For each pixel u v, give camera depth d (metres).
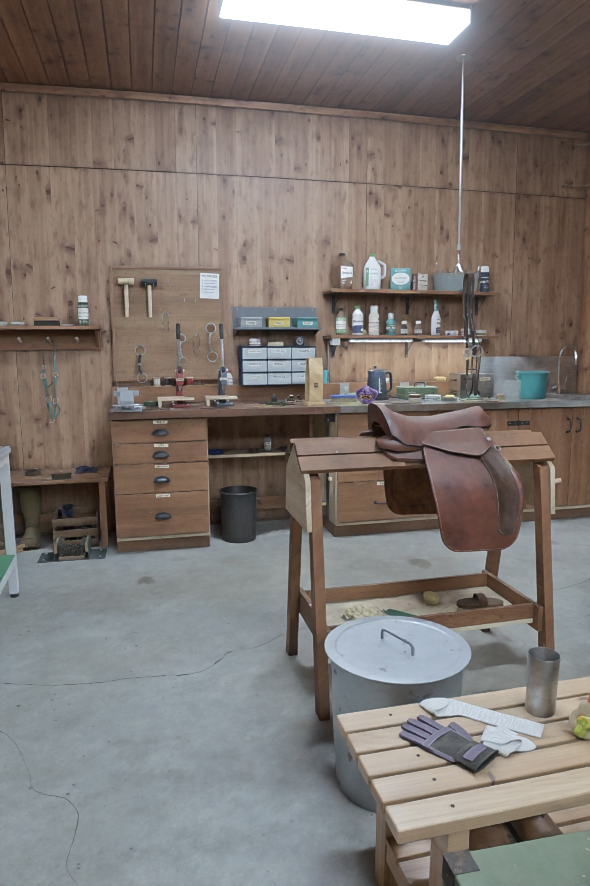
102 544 4.068
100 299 4.228
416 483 2.674
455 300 4.829
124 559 3.843
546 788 1.177
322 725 2.143
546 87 4.015
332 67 3.746
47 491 4.328
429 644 1.829
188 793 1.809
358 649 1.802
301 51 3.535
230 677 2.461
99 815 1.718
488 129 4.676
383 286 4.678
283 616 3.024
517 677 2.445
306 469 2.165
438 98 4.219
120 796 1.794
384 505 4.271
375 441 2.304
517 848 0.947
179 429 3.874
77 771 1.901
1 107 3.918
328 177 4.466
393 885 1.455
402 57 3.610
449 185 4.684
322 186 4.465
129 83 3.951
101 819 1.703
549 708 1.402
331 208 4.503
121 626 2.914
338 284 4.419
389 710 1.445
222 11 2.943
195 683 2.416
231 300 4.433
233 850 1.598
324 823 1.691
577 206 4.958
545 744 1.316
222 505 4.162
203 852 1.591
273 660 2.596
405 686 1.633
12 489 4.272
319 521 2.175
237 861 1.562
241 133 4.283
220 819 1.707
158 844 1.616
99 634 2.831
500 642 2.740
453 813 1.117
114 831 1.660
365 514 4.248
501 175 4.769
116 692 2.350
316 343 4.622
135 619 2.990
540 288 4.984
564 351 5.117
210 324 4.382
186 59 3.626
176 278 4.303
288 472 2.407
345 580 3.489
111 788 1.828
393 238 4.642
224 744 2.039
